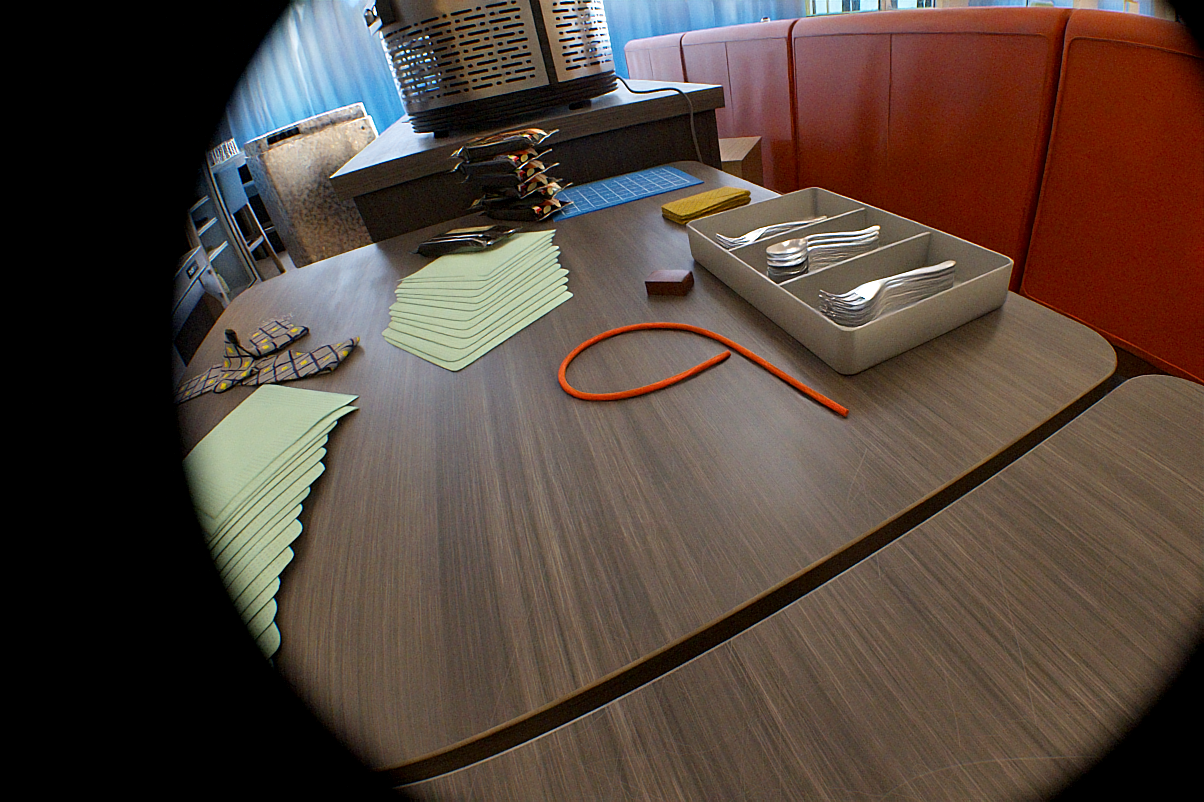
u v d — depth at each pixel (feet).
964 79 3.947
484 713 0.654
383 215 2.756
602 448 1.106
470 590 0.833
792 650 0.702
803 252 1.566
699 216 2.297
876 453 1.004
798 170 6.682
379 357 1.572
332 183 2.513
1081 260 3.622
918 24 4.130
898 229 1.703
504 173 2.424
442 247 2.255
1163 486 0.831
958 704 0.607
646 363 1.367
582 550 0.887
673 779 0.573
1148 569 0.708
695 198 2.415
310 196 8.627
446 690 0.684
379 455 1.160
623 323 1.568
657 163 3.414
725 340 1.389
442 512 0.991
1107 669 0.599
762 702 0.645
